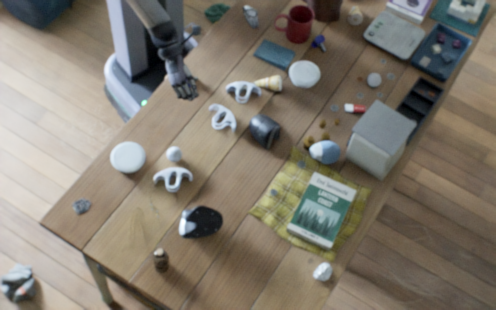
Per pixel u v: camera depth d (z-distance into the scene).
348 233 1.788
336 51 2.118
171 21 1.758
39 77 2.875
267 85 1.997
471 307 2.483
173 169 1.823
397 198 2.700
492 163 2.822
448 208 2.693
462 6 2.257
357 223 1.806
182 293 1.671
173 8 2.441
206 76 2.028
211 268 1.711
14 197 2.574
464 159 2.822
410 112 2.010
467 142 2.868
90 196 1.790
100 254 1.708
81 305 2.376
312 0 2.106
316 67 2.045
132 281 1.677
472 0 2.235
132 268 1.695
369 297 2.473
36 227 2.517
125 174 1.833
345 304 2.452
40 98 2.820
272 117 1.968
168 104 1.964
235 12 2.171
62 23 3.040
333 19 2.171
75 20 3.055
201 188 1.829
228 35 2.118
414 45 2.132
